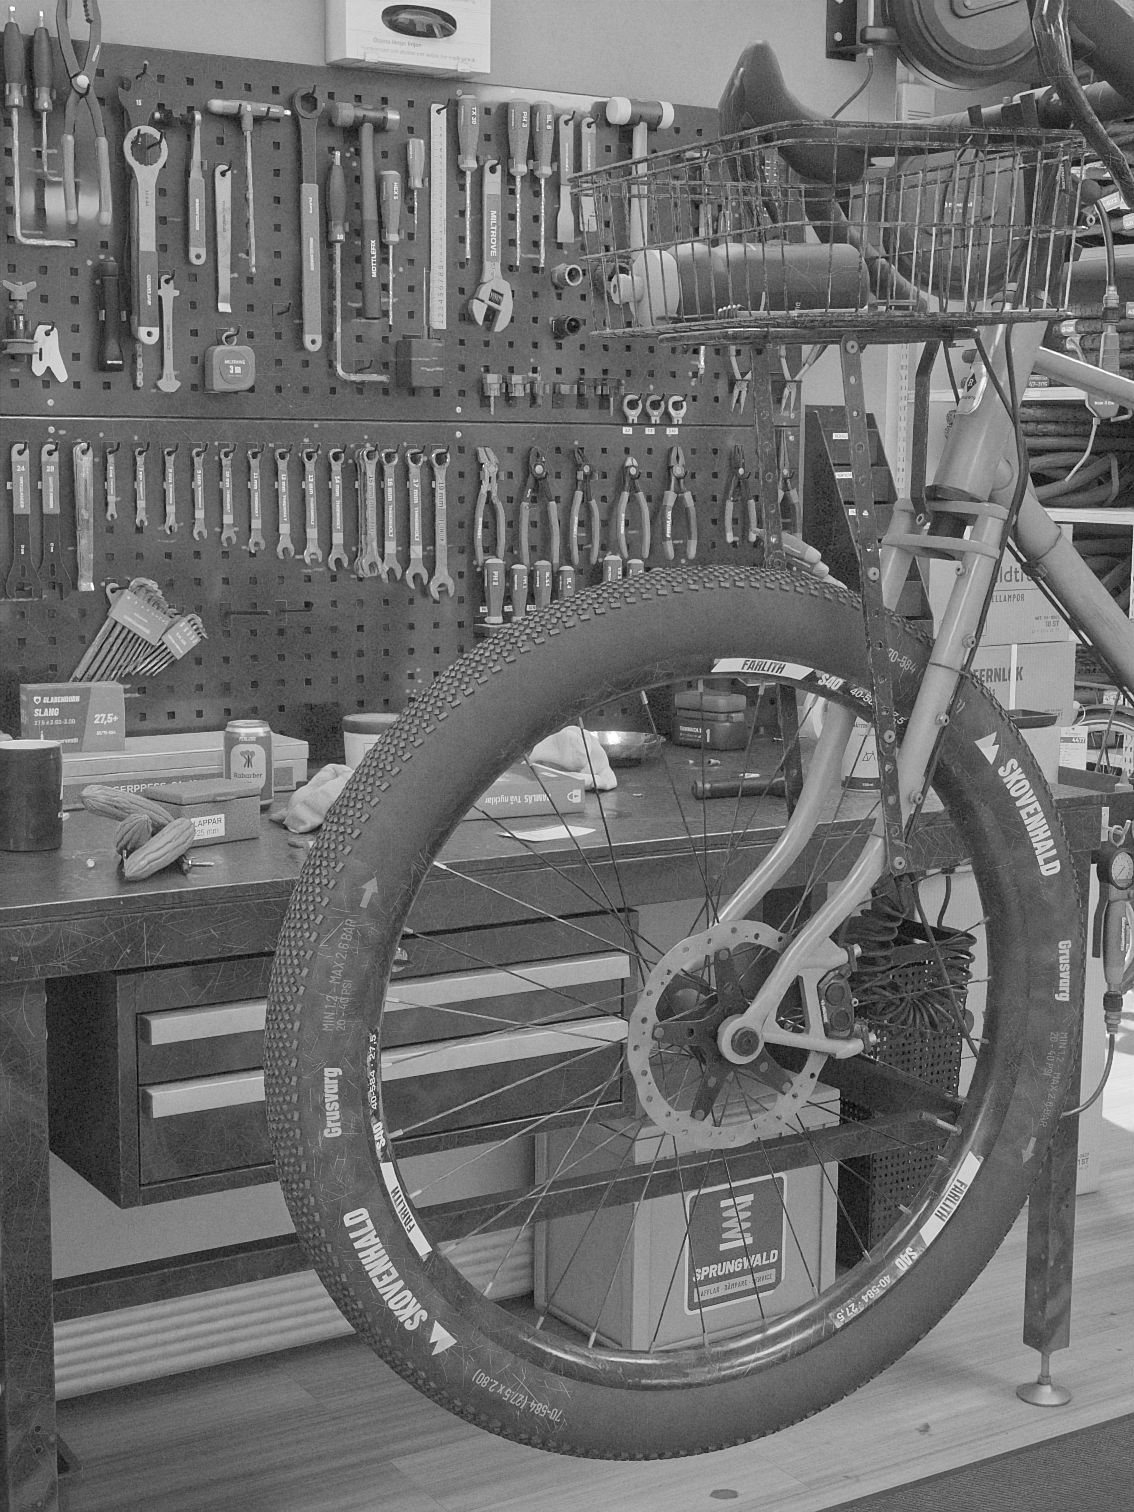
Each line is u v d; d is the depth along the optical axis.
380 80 3.205
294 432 3.204
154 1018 2.429
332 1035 1.574
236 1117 2.517
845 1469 3.028
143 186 2.985
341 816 1.579
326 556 3.257
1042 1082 1.844
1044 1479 2.989
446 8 3.188
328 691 3.287
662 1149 3.330
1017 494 1.697
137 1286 2.684
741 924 1.688
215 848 2.628
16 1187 2.351
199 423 3.125
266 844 2.657
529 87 3.356
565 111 3.373
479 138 3.302
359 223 3.216
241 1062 2.511
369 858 1.568
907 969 3.652
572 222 3.384
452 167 3.284
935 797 3.060
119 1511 2.890
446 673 1.607
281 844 2.658
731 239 1.856
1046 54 1.479
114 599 3.083
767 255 1.785
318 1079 1.575
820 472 3.687
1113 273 3.536
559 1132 3.491
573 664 1.612
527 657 1.602
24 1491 2.401
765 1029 1.689
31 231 2.964
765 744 3.584
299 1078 1.575
